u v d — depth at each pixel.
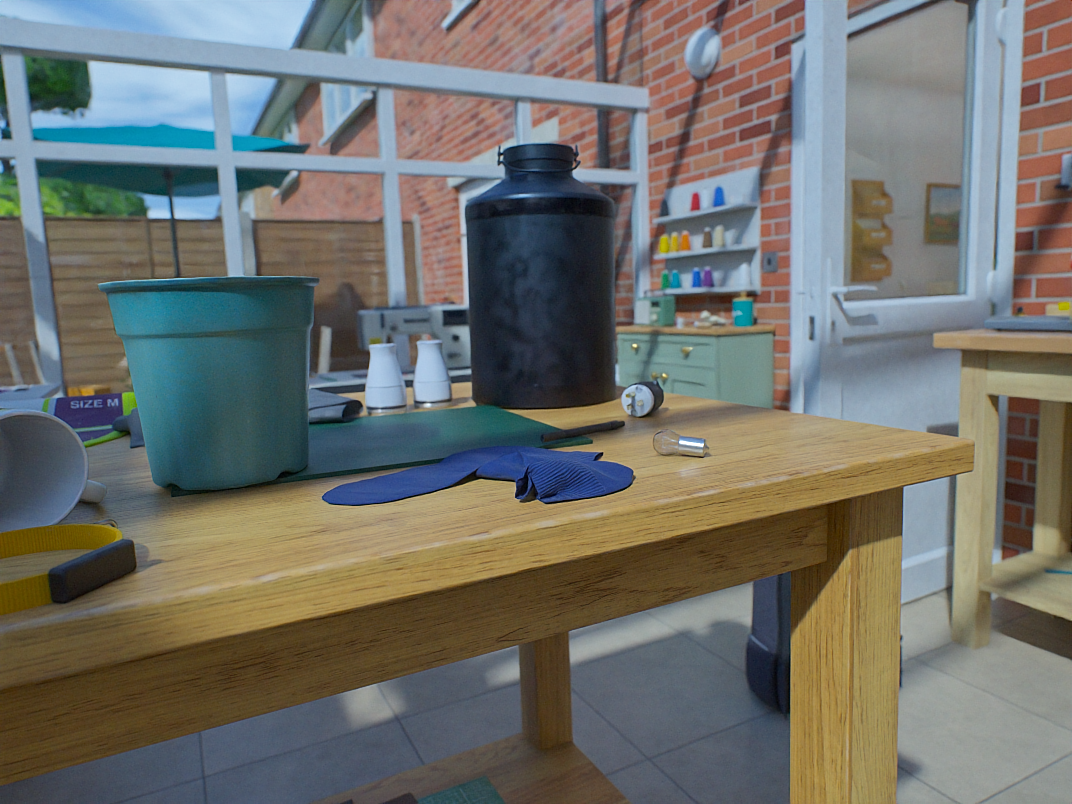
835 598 0.665
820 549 0.663
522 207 0.892
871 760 0.686
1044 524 2.254
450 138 6.653
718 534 0.606
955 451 0.634
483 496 0.522
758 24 3.257
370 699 1.954
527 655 1.298
